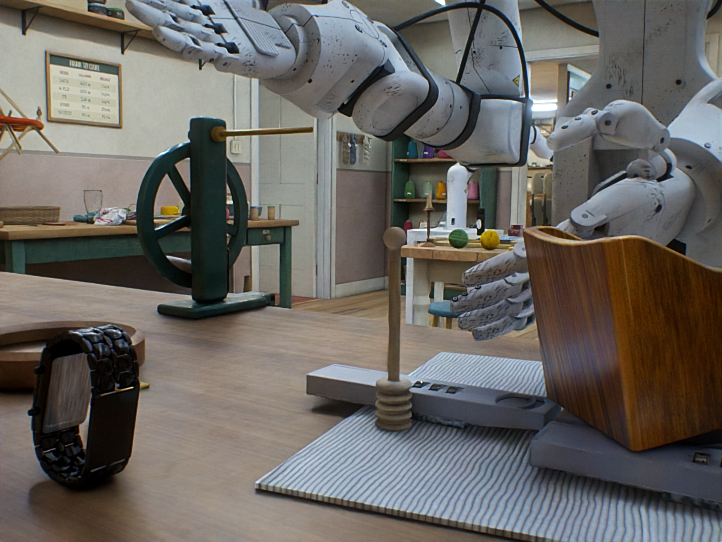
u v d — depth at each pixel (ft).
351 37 2.141
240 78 17.009
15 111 12.429
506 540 0.899
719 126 1.564
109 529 0.913
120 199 14.403
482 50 3.123
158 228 2.432
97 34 13.683
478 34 3.094
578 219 1.358
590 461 1.039
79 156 13.552
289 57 2.002
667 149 1.456
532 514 0.950
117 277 14.475
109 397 0.994
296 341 2.089
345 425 1.307
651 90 2.589
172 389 1.566
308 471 1.088
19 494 1.013
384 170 22.658
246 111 17.260
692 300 1.016
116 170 14.273
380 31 2.326
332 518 0.955
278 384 1.619
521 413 1.230
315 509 0.982
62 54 13.042
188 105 15.722
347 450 1.180
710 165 1.491
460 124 2.818
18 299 2.808
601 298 1.027
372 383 1.391
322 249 20.503
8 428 1.293
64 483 1.041
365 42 2.173
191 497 1.014
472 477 1.073
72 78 13.285
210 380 1.645
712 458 1.008
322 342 2.080
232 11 1.882
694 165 1.510
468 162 3.357
